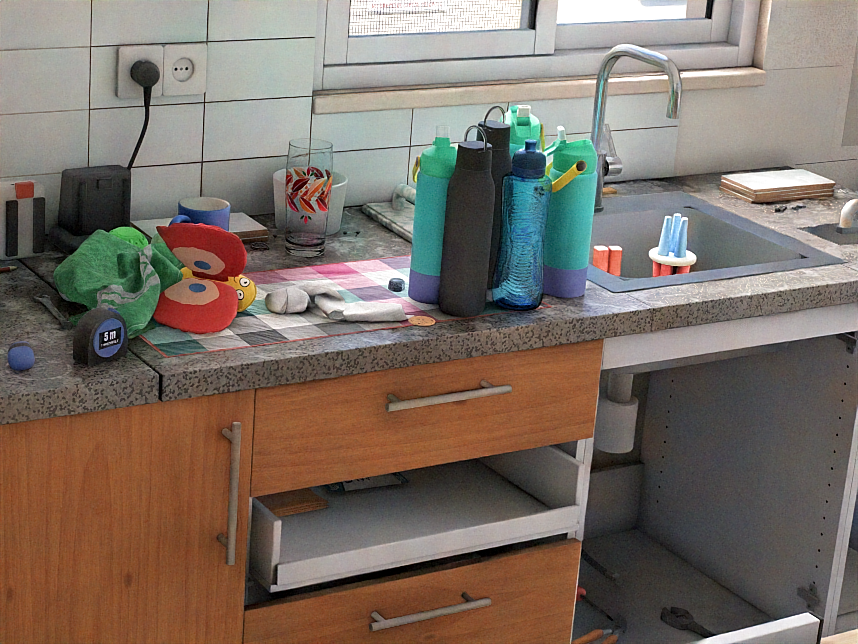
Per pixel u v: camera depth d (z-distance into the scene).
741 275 3.221
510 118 3.149
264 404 2.738
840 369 3.441
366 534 2.997
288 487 2.805
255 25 3.221
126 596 2.717
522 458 3.187
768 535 3.653
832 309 3.305
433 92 3.438
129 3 3.092
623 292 3.096
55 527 2.622
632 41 3.736
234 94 3.241
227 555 2.741
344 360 2.758
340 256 3.160
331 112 3.341
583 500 3.143
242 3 3.196
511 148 3.149
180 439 2.682
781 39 3.847
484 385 2.920
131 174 3.189
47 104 3.074
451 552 2.974
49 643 2.675
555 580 3.139
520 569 3.091
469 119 3.505
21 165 3.083
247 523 2.785
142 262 2.809
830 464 3.489
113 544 2.679
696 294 3.113
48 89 3.067
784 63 3.871
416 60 3.476
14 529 2.591
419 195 2.924
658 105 3.723
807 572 3.573
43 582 2.640
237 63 3.225
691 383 3.797
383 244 3.240
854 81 3.986
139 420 2.638
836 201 3.724
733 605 3.706
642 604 3.682
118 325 2.630
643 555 3.882
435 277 2.948
